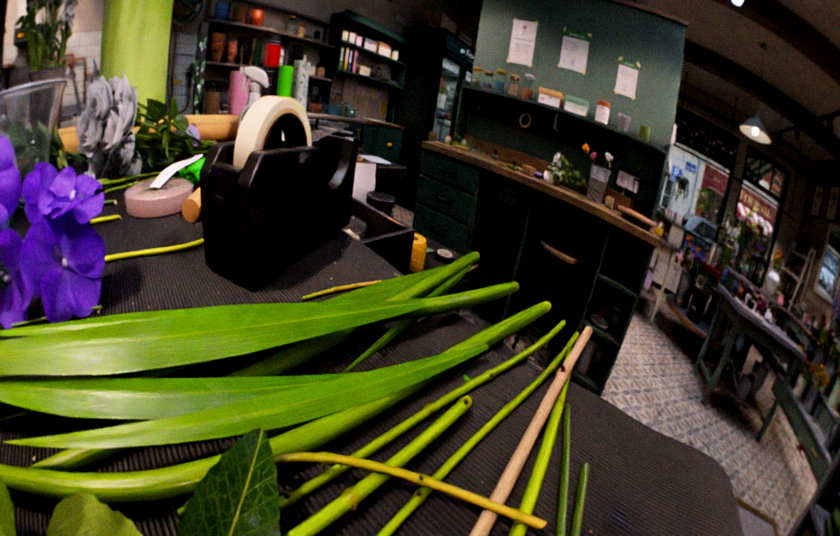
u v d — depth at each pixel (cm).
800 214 226.9
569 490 14.4
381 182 99.1
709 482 13.1
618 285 145.4
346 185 38.3
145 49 63.0
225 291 23.4
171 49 188.3
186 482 9.3
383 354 21.8
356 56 323.4
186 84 210.3
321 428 13.8
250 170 21.4
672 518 11.9
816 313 163.4
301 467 13.4
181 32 189.8
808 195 205.6
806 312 185.8
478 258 40.8
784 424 140.7
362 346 22.2
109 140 31.2
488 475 15.0
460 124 244.1
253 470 9.8
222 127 79.2
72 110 131.7
